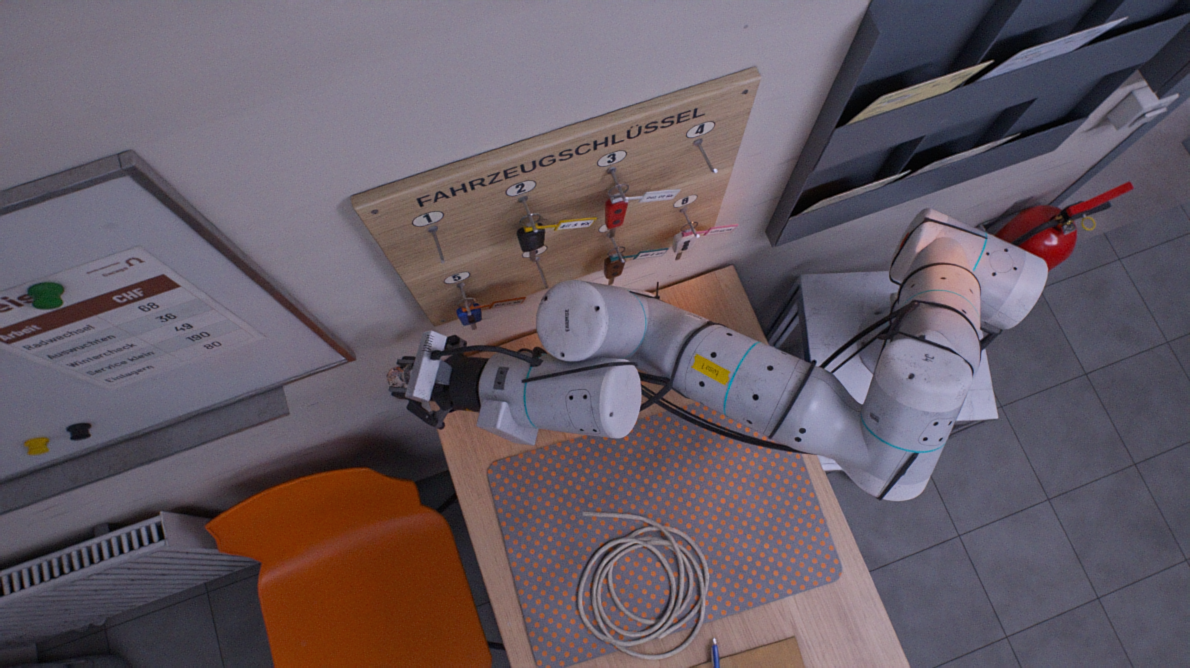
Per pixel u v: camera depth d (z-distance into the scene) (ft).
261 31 1.877
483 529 4.268
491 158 2.694
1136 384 7.870
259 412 3.888
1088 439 7.713
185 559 5.595
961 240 3.728
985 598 7.294
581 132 2.722
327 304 3.370
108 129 1.989
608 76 2.555
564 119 2.698
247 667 7.123
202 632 7.207
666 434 4.405
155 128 2.046
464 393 3.393
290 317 3.269
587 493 4.313
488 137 2.637
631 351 3.384
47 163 2.020
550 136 2.718
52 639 7.185
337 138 2.357
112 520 5.214
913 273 3.550
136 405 3.535
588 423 3.092
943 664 7.132
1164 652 7.155
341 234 2.878
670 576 4.170
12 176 2.017
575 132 2.722
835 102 3.158
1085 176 5.803
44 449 3.487
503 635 4.116
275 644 5.725
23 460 3.652
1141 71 3.925
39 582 4.946
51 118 1.888
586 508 4.291
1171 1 3.498
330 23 1.931
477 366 3.400
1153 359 7.943
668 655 4.067
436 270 3.305
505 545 4.235
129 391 3.374
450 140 2.575
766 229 4.434
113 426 3.662
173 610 7.261
